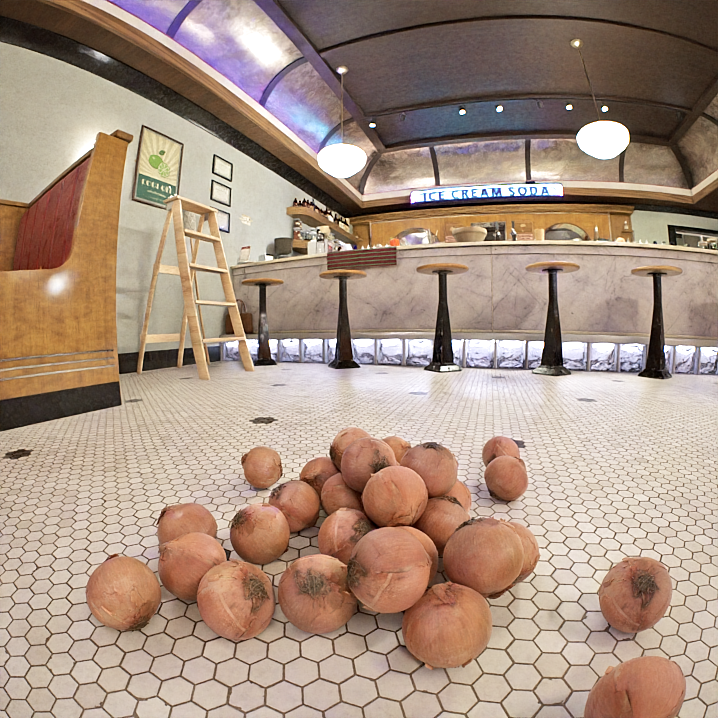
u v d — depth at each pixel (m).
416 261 2.706
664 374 1.700
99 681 0.167
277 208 4.030
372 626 0.280
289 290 3.151
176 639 0.241
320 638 0.264
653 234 4.199
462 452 0.759
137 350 2.383
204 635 0.253
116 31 1.317
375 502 0.358
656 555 0.311
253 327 3.339
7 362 0.784
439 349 2.258
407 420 1.054
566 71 2.574
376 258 2.778
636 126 3.179
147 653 0.216
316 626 0.248
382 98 3.527
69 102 1.497
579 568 0.328
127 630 0.223
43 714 0.103
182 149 2.545
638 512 0.418
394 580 0.235
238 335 2.364
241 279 3.344
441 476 0.398
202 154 2.796
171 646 0.232
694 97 2.105
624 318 2.164
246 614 0.242
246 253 3.411
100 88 1.683
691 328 1.954
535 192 4.458
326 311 3.035
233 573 0.263
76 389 1.031
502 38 2.308
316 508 0.444
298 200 4.470
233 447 0.801
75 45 1.261
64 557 0.318
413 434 0.909
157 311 2.546
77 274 1.011
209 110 2.573
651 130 3.141
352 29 2.369
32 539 0.332
